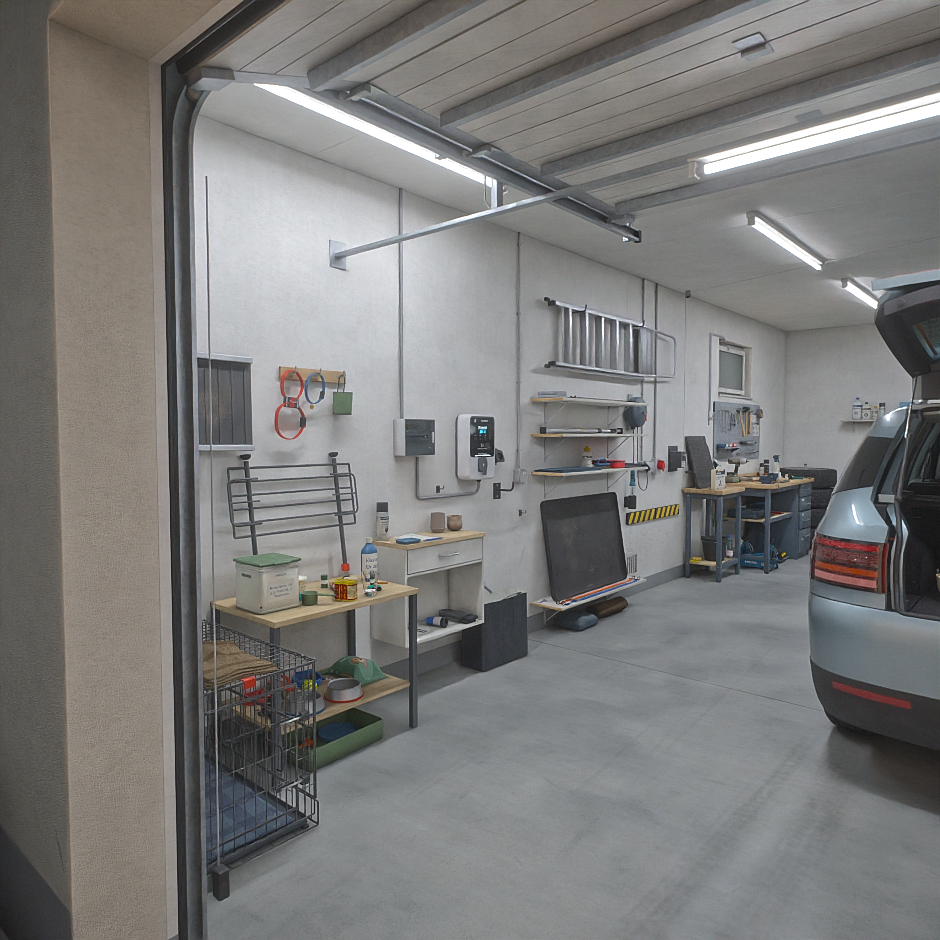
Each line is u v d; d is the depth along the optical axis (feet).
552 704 11.378
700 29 5.740
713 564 20.880
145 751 5.365
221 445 9.367
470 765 9.281
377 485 11.867
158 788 5.452
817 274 18.494
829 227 14.295
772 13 5.522
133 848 5.317
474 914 6.400
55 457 4.902
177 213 5.650
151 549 5.352
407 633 11.267
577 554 16.419
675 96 6.877
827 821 7.936
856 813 8.104
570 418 16.439
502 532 14.568
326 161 10.854
